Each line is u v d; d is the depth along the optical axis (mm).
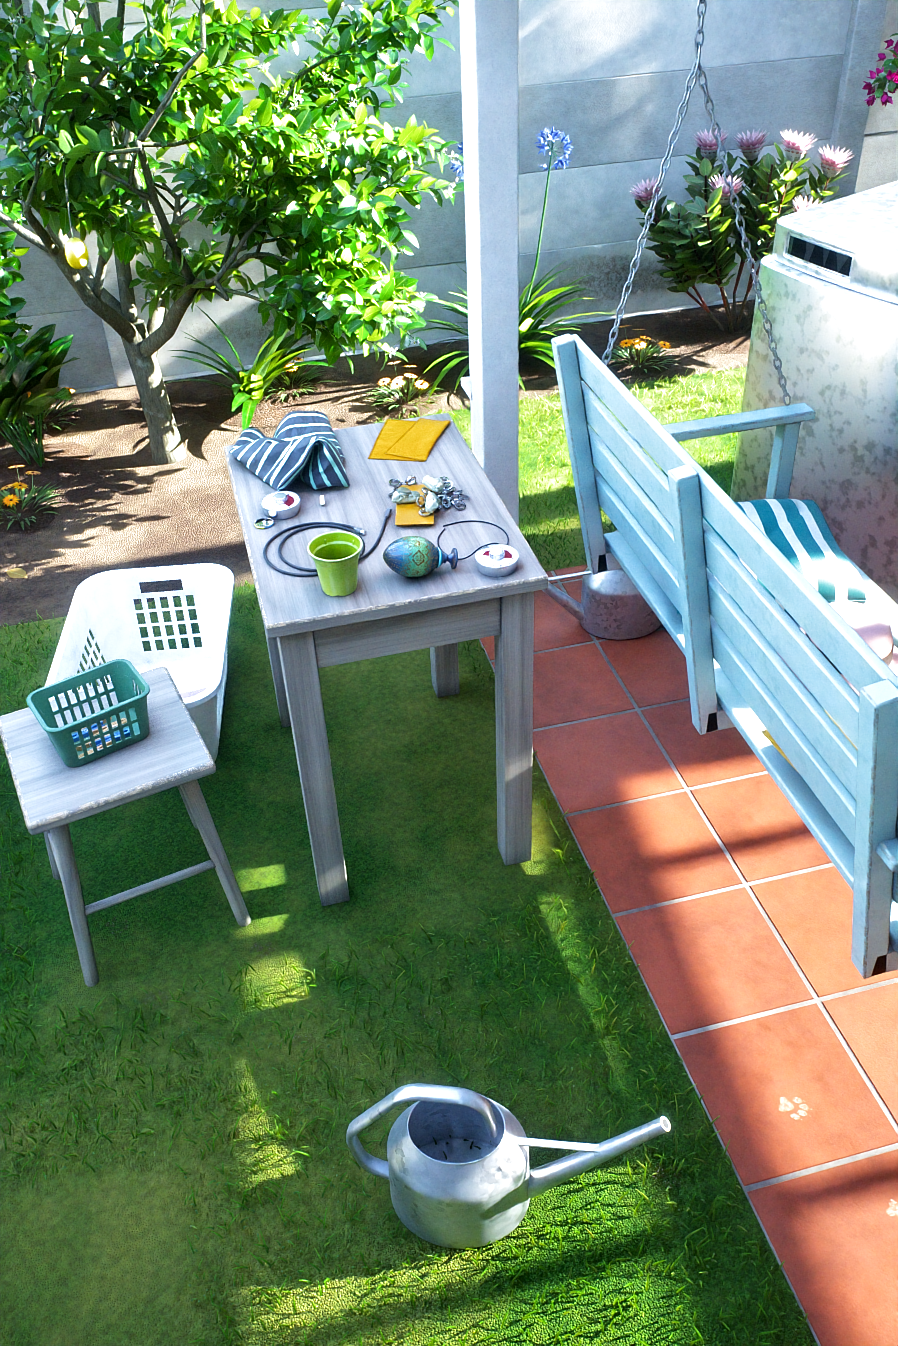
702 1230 1823
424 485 2244
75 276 3400
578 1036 2112
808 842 2468
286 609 1941
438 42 4108
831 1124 1955
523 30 4155
